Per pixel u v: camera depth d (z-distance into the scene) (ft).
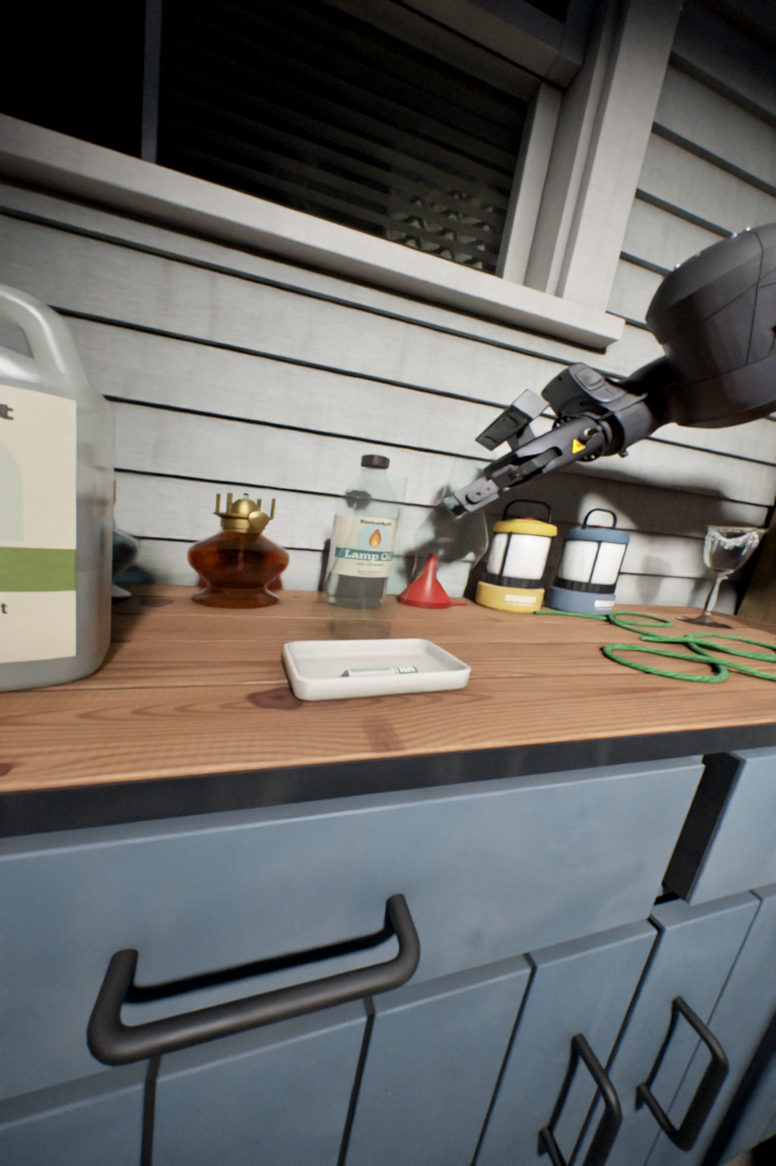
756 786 0.887
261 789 0.546
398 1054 0.755
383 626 1.375
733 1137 1.419
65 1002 0.526
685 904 1.000
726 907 1.003
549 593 2.124
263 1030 0.676
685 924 0.949
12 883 0.468
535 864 0.733
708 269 0.951
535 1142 0.999
